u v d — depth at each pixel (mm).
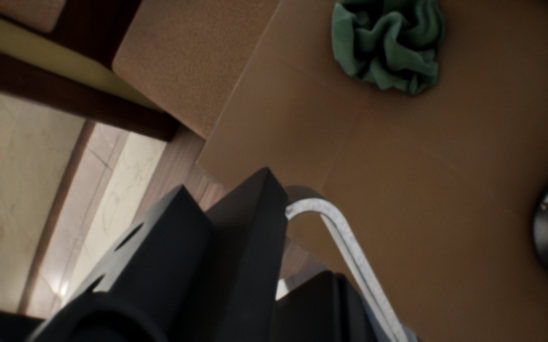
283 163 330
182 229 51
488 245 266
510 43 274
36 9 649
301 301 68
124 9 871
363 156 307
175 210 52
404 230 290
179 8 751
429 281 279
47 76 806
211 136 357
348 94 317
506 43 275
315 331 58
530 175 260
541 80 263
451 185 281
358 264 66
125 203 1324
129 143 1344
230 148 349
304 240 317
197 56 723
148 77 759
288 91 335
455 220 277
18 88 755
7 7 599
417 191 290
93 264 1352
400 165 296
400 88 288
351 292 67
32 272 1476
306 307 65
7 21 650
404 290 285
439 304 274
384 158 301
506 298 257
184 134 1266
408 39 287
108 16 846
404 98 300
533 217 249
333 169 315
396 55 279
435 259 279
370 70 295
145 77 762
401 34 288
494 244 265
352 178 308
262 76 345
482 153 275
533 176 259
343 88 319
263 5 686
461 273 271
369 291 68
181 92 727
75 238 1397
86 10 791
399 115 300
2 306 1543
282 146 332
